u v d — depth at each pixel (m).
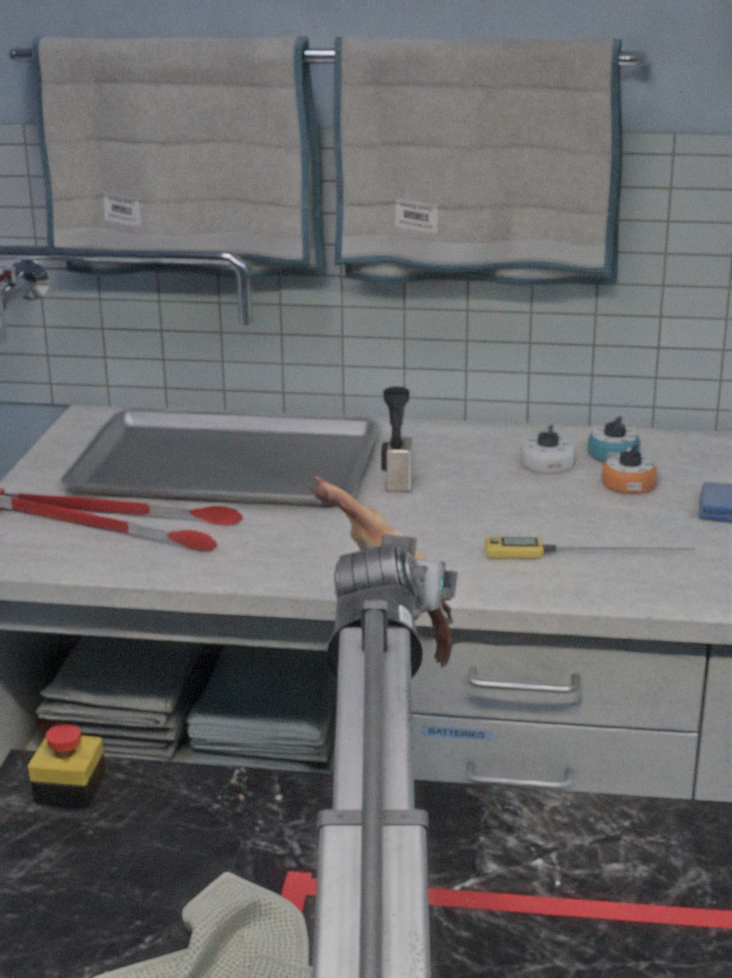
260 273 2.127
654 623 1.688
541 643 1.750
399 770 1.056
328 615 1.747
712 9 1.978
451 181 1.978
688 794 1.811
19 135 2.190
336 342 2.257
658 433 2.222
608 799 1.631
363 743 1.023
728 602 1.717
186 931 1.436
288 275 2.222
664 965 1.384
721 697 1.746
